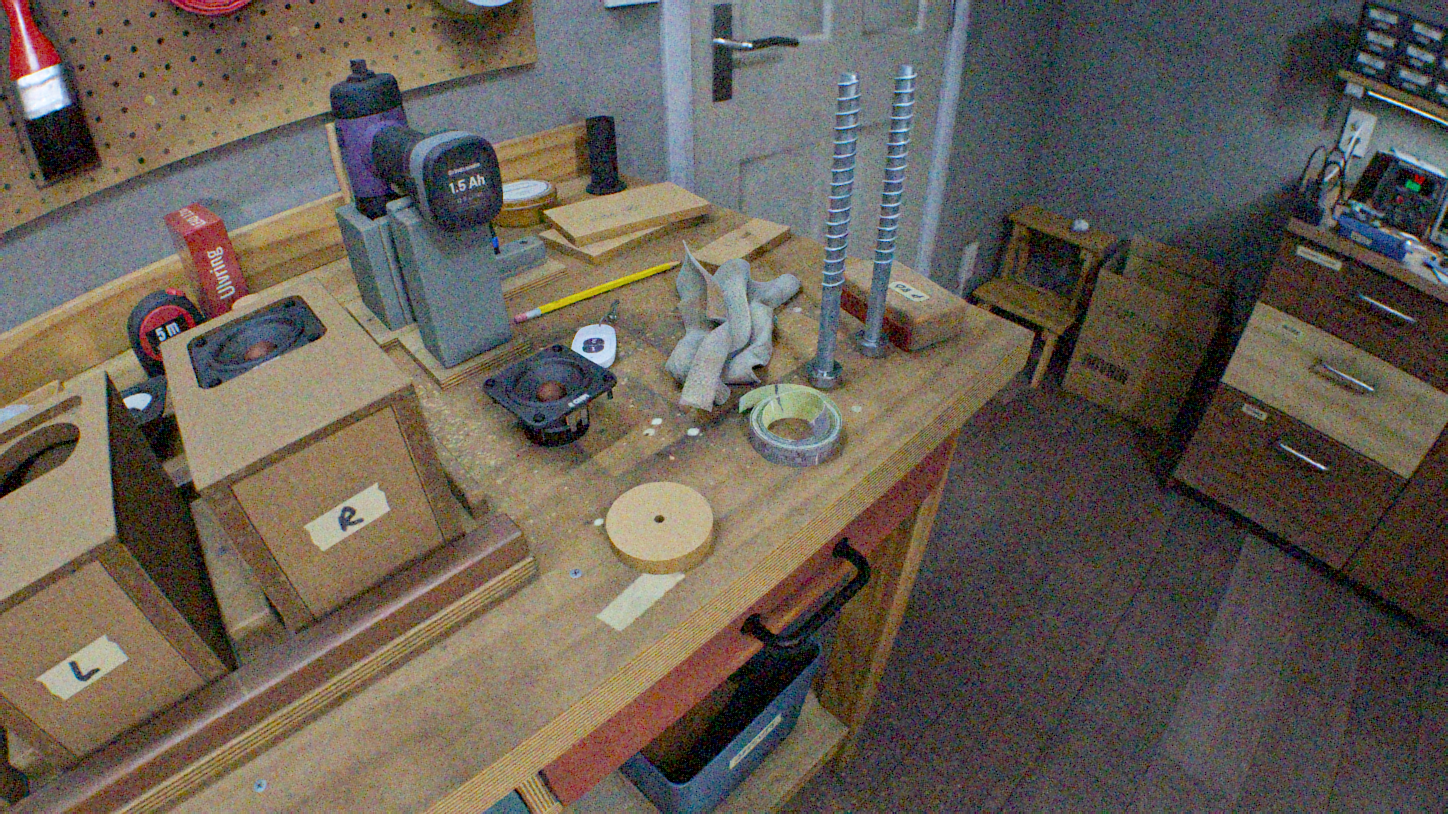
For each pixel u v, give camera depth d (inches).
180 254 19.05
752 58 39.43
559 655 12.25
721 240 25.70
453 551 12.65
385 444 11.00
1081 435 69.91
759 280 23.99
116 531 8.12
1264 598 51.03
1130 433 69.99
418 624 12.16
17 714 7.55
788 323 21.57
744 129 42.00
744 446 16.89
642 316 22.08
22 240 17.97
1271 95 53.67
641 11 32.48
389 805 9.81
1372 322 39.85
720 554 14.17
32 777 8.61
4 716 7.37
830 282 16.77
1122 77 65.09
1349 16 43.82
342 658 11.12
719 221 28.46
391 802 9.86
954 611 52.86
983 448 68.60
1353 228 40.52
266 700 10.23
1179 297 68.82
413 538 12.35
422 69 25.62
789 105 43.74
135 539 8.87
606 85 33.43
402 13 23.79
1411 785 34.76
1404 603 44.15
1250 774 38.83
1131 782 40.01
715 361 17.55
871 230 58.69
